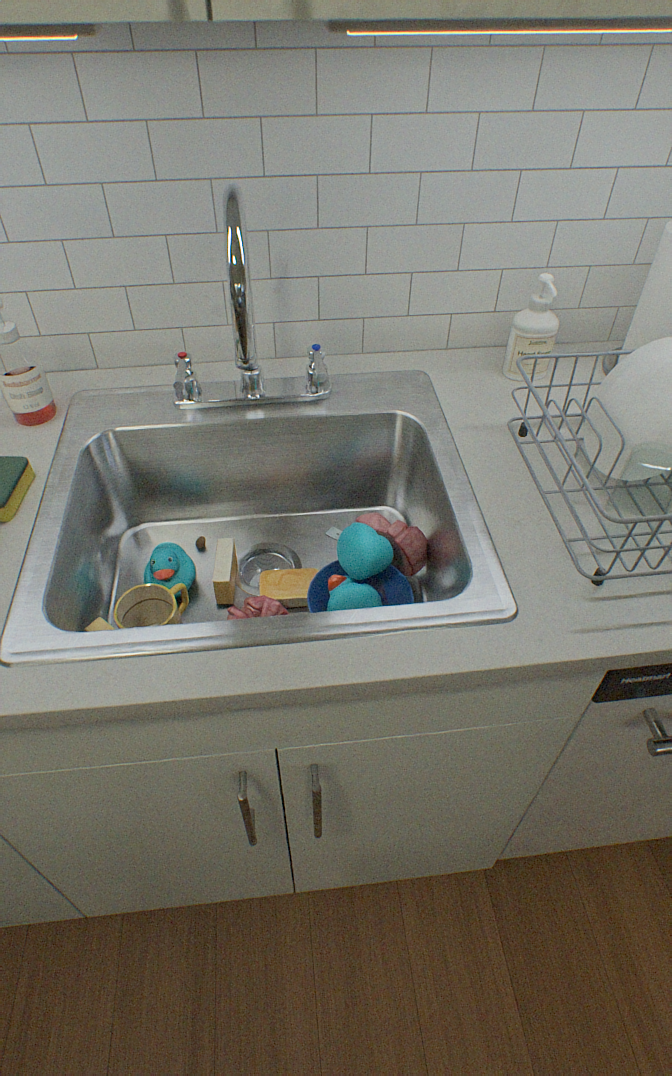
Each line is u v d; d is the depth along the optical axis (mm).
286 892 1234
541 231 1000
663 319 964
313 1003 1201
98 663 681
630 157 935
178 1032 1169
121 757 768
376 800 952
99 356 1066
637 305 1011
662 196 981
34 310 998
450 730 817
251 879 1153
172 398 1015
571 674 748
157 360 1084
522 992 1213
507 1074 1129
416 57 820
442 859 1196
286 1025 1177
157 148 860
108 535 1005
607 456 847
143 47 781
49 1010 1191
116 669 676
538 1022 1181
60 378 1059
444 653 692
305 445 1021
